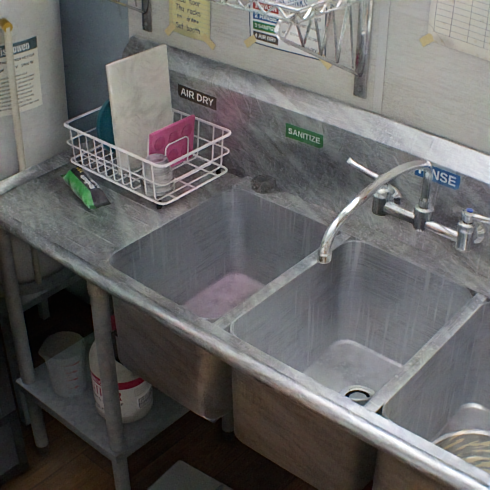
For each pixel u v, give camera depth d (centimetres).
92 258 176.5
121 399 210.0
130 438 211.0
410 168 154.3
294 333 177.5
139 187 201.9
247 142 200.2
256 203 198.2
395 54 167.6
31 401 230.2
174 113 213.2
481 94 158.1
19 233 181.8
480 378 173.0
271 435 159.6
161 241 187.0
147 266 186.2
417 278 174.8
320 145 185.3
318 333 186.3
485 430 155.1
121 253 177.9
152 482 236.7
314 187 191.9
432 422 164.4
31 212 192.0
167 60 201.3
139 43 215.2
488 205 162.4
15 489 231.8
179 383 173.6
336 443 147.2
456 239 164.3
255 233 202.5
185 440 251.2
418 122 171.1
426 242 176.9
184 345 165.8
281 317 170.8
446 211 170.0
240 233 205.5
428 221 168.0
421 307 177.1
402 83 169.6
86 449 246.8
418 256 176.2
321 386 142.5
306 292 175.3
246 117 196.9
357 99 179.1
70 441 249.3
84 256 177.1
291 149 191.7
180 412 220.9
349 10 162.9
